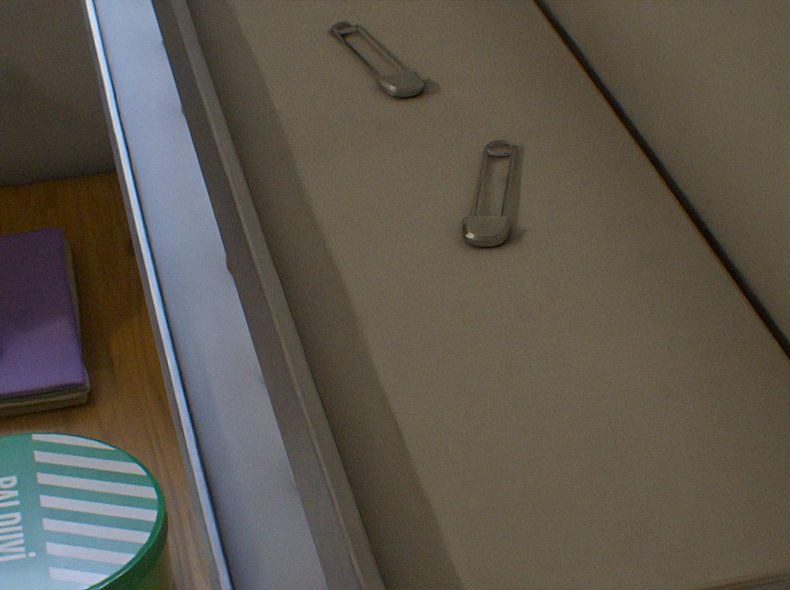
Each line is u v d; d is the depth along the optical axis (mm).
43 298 1588
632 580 310
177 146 871
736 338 367
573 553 316
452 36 483
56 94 1784
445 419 348
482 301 380
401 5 499
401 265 392
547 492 330
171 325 749
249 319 403
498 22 489
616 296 381
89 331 1600
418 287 385
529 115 446
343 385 358
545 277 387
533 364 362
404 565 315
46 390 1489
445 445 342
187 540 1371
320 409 338
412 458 339
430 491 331
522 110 448
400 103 453
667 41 414
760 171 372
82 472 1315
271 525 645
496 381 358
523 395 354
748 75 371
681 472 333
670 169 425
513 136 437
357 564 303
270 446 682
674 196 414
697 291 381
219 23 493
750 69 369
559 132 438
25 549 1247
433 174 424
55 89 1781
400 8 498
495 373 360
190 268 783
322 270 392
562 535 320
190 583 1332
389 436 344
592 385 356
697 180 409
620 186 417
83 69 1777
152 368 1553
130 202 814
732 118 383
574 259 393
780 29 351
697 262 390
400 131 441
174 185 841
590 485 331
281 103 454
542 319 374
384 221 407
